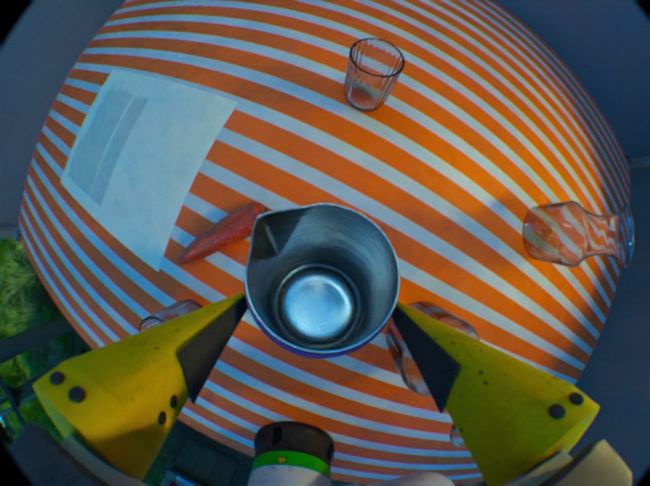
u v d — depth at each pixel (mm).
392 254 105
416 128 320
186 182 307
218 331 73
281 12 295
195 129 303
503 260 340
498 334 348
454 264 334
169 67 290
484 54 317
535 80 326
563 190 342
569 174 341
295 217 119
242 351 326
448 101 320
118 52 271
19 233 260
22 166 226
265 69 303
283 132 311
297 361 331
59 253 293
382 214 325
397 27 307
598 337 383
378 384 340
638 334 223
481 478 389
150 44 279
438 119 321
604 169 351
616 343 300
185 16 280
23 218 270
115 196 299
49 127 263
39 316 907
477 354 55
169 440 1167
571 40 236
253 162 312
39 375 479
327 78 309
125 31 265
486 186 331
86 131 282
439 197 327
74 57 230
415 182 324
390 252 107
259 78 303
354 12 301
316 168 317
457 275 336
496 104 324
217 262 317
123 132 292
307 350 84
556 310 356
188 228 312
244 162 311
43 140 263
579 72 307
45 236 285
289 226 126
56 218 287
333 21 301
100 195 296
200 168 307
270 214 115
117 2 220
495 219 335
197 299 318
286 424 327
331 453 316
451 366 55
